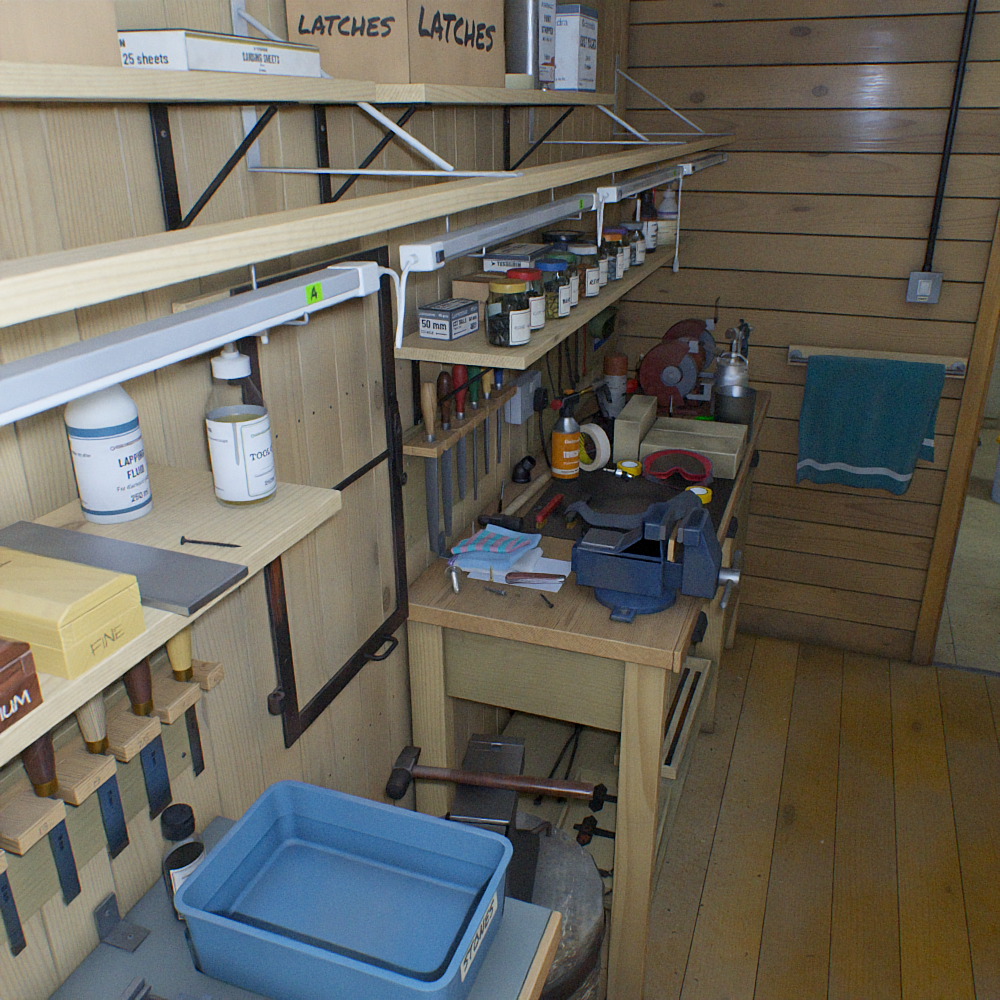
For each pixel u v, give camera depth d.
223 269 0.542
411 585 1.712
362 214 0.687
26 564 0.664
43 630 0.610
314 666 1.413
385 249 1.344
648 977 1.976
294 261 1.219
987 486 4.531
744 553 3.164
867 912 2.134
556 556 1.821
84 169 0.869
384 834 1.084
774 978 1.973
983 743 2.700
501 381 1.875
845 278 2.736
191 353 0.540
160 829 1.108
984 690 2.945
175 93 0.684
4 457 0.826
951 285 2.647
